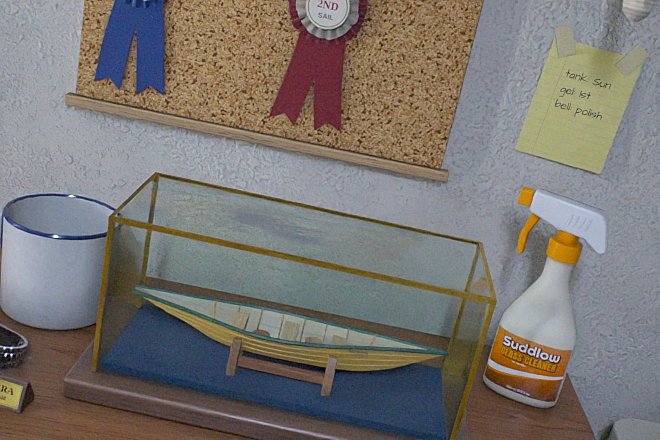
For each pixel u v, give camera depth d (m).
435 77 0.915
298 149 0.946
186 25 0.910
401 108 0.928
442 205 0.976
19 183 0.995
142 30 0.912
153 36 0.914
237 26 0.908
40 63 0.945
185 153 0.972
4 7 0.926
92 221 0.918
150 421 0.739
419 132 0.936
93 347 0.792
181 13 0.906
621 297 1.003
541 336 0.868
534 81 0.922
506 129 0.942
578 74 0.915
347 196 0.979
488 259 0.995
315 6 0.886
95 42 0.922
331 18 0.889
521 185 0.963
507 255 0.992
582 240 0.981
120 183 0.988
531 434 0.843
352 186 0.974
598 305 1.008
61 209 0.913
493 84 0.926
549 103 0.927
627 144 0.940
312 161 0.967
